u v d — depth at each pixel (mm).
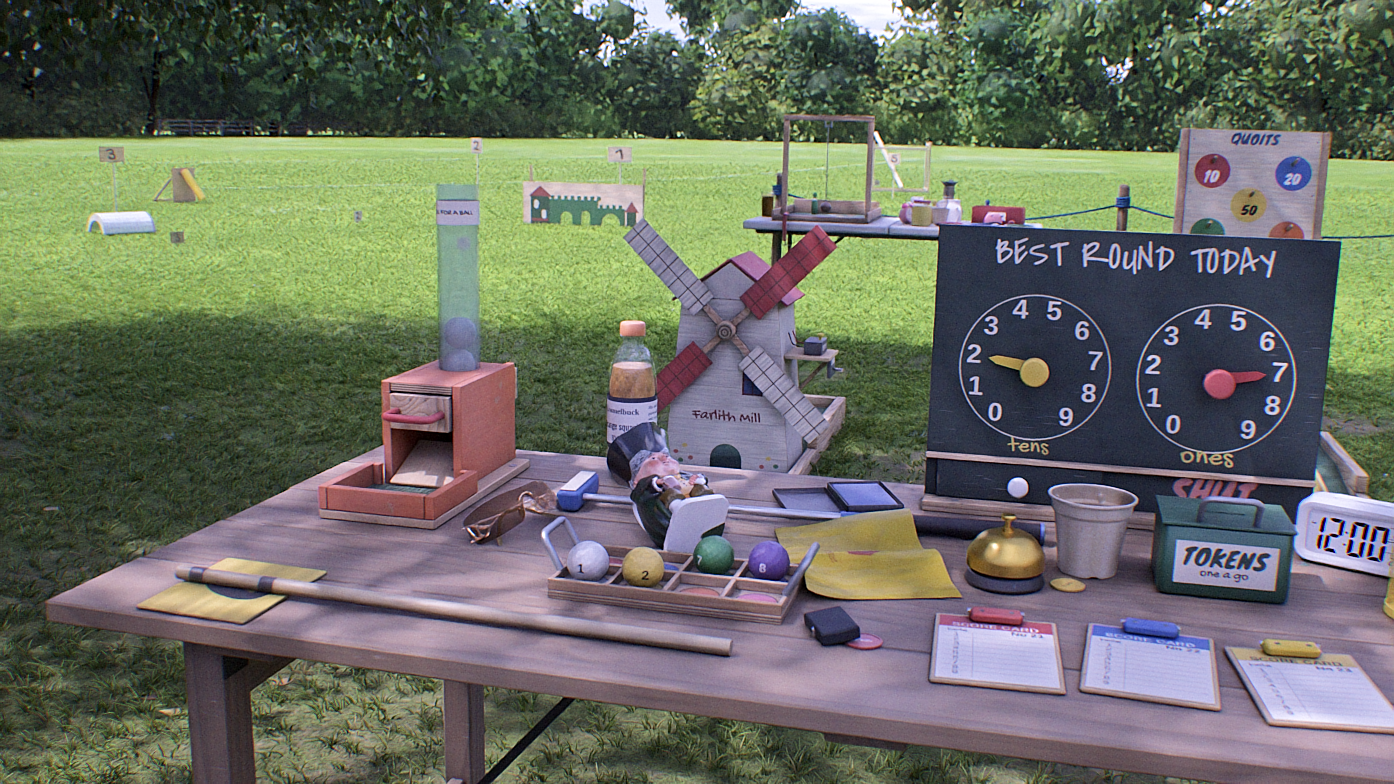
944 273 1584
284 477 4355
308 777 2361
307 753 2452
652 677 1110
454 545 1447
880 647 1186
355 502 1516
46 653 2872
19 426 4982
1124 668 1131
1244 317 1507
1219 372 1488
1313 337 1492
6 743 2448
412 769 2403
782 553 1307
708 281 4372
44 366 6197
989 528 1491
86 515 3884
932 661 1143
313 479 1698
